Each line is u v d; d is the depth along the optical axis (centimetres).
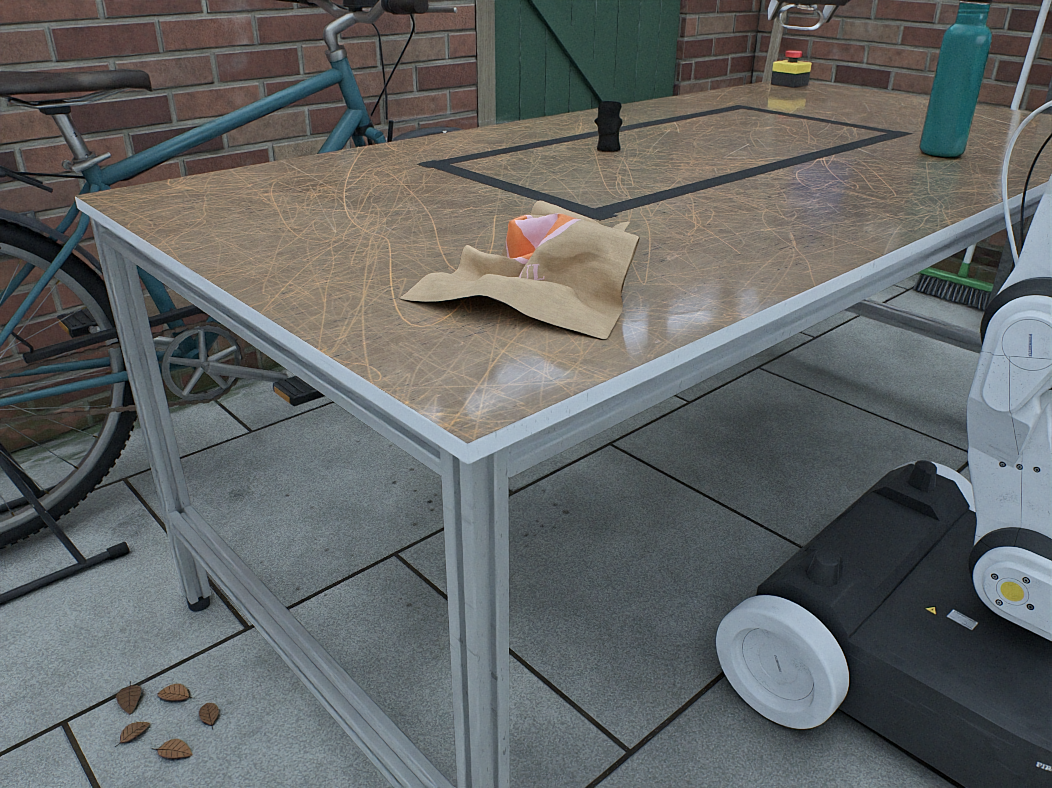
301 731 124.7
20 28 163.3
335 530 167.5
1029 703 108.4
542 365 68.4
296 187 117.2
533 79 258.1
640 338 73.2
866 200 113.7
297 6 199.1
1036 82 256.9
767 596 123.8
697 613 147.5
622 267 75.8
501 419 60.7
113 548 158.1
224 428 202.2
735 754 121.7
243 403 213.1
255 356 225.6
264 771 118.5
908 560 131.4
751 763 120.3
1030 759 103.9
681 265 89.9
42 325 186.1
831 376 229.0
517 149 139.4
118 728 124.6
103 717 126.3
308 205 109.2
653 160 133.3
